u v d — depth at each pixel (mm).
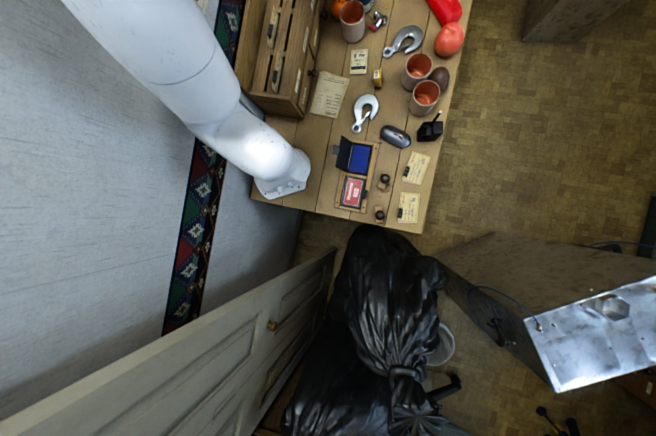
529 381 1382
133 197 403
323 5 717
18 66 250
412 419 460
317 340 976
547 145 1347
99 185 348
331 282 1525
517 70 1360
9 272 274
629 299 582
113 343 421
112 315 409
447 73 653
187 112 287
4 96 245
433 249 1439
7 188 260
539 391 1376
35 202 284
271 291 714
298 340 1103
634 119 1289
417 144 720
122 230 396
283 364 966
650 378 1085
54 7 267
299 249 1549
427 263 829
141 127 392
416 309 646
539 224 1360
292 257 1508
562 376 604
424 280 732
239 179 719
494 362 1405
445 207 1425
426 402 446
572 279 690
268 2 638
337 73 748
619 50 1292
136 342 469
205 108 287
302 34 627
